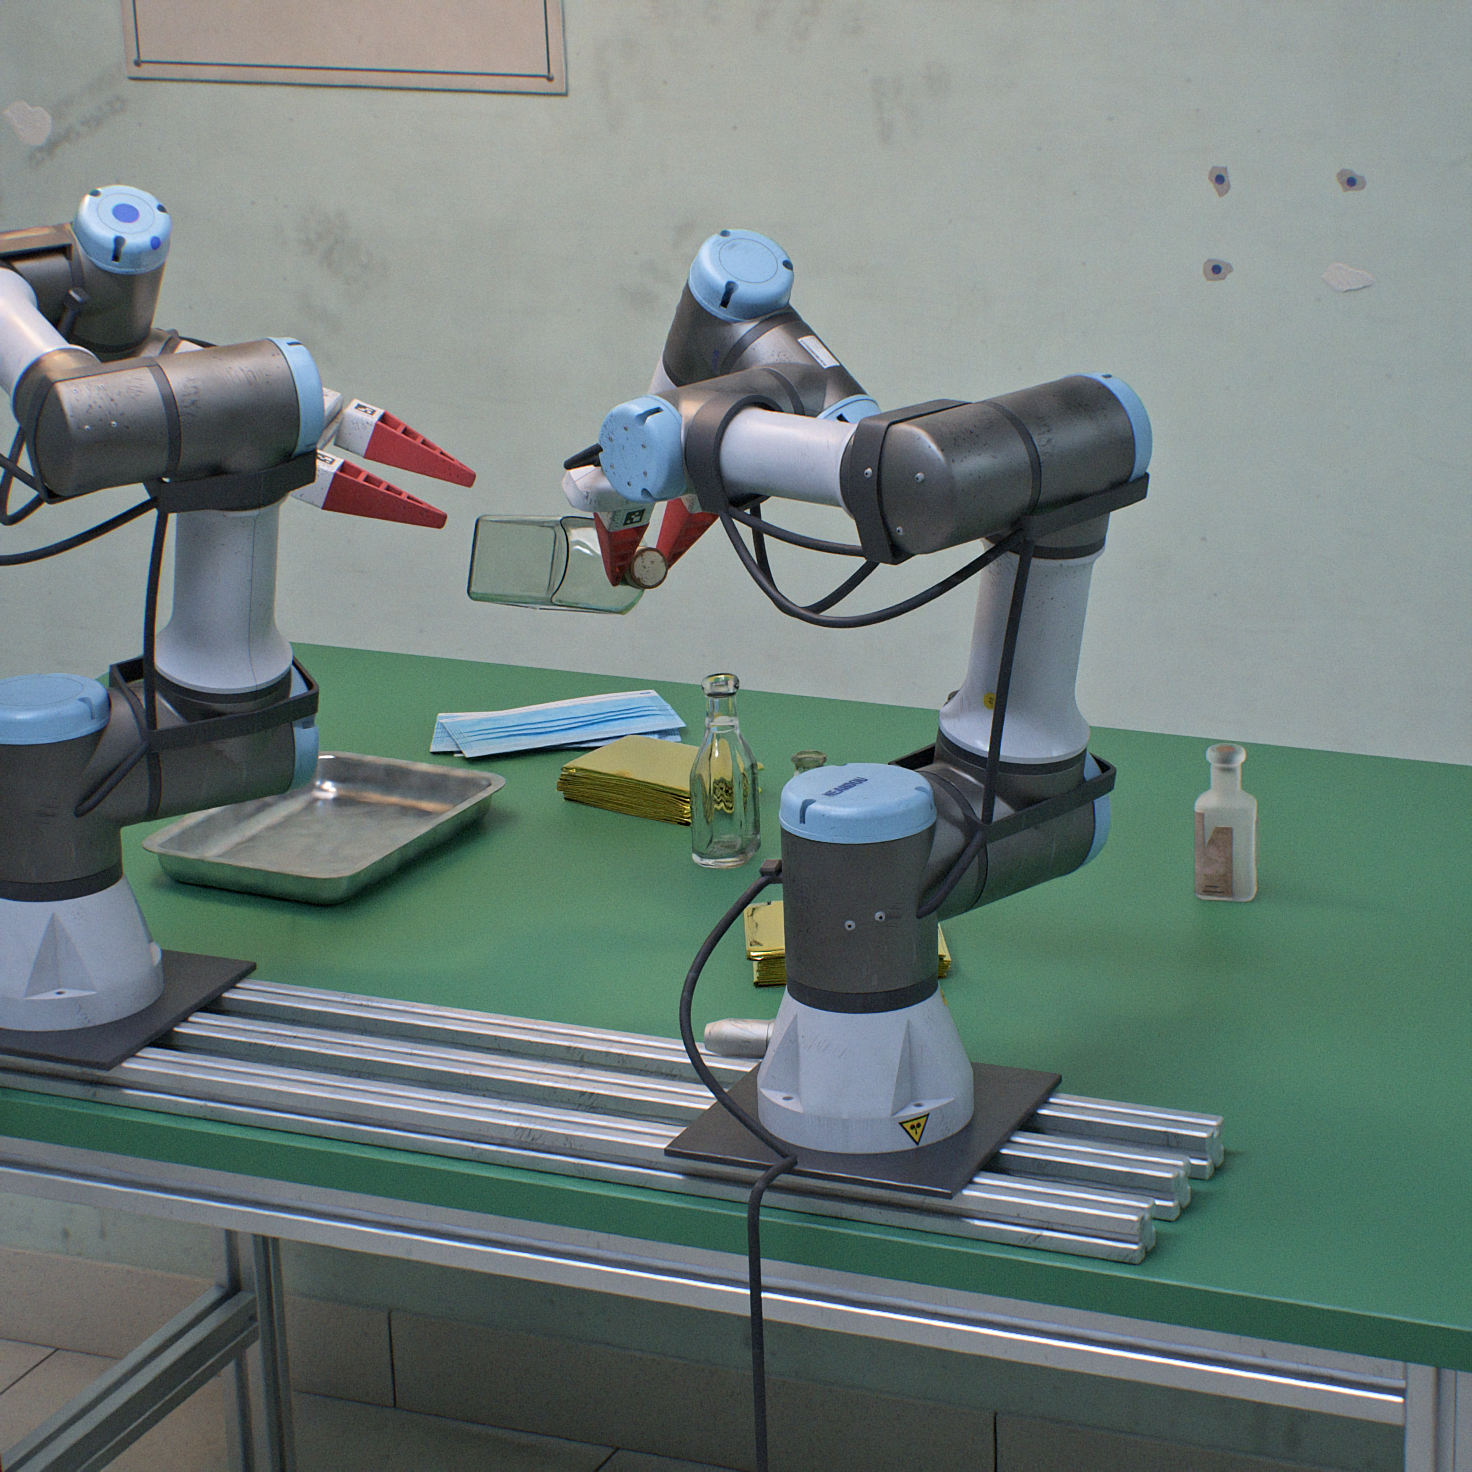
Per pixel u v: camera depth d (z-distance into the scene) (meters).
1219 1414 3.731
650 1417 3.961
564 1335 3.984
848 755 3.322
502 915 3.020
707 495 2.555
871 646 3.637
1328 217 3.361
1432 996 2.822
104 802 2.741
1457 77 3.287
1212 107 3.372
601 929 2.988
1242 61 3.350
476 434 3.727
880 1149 2.527
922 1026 2.533
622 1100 2.639
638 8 3.542
